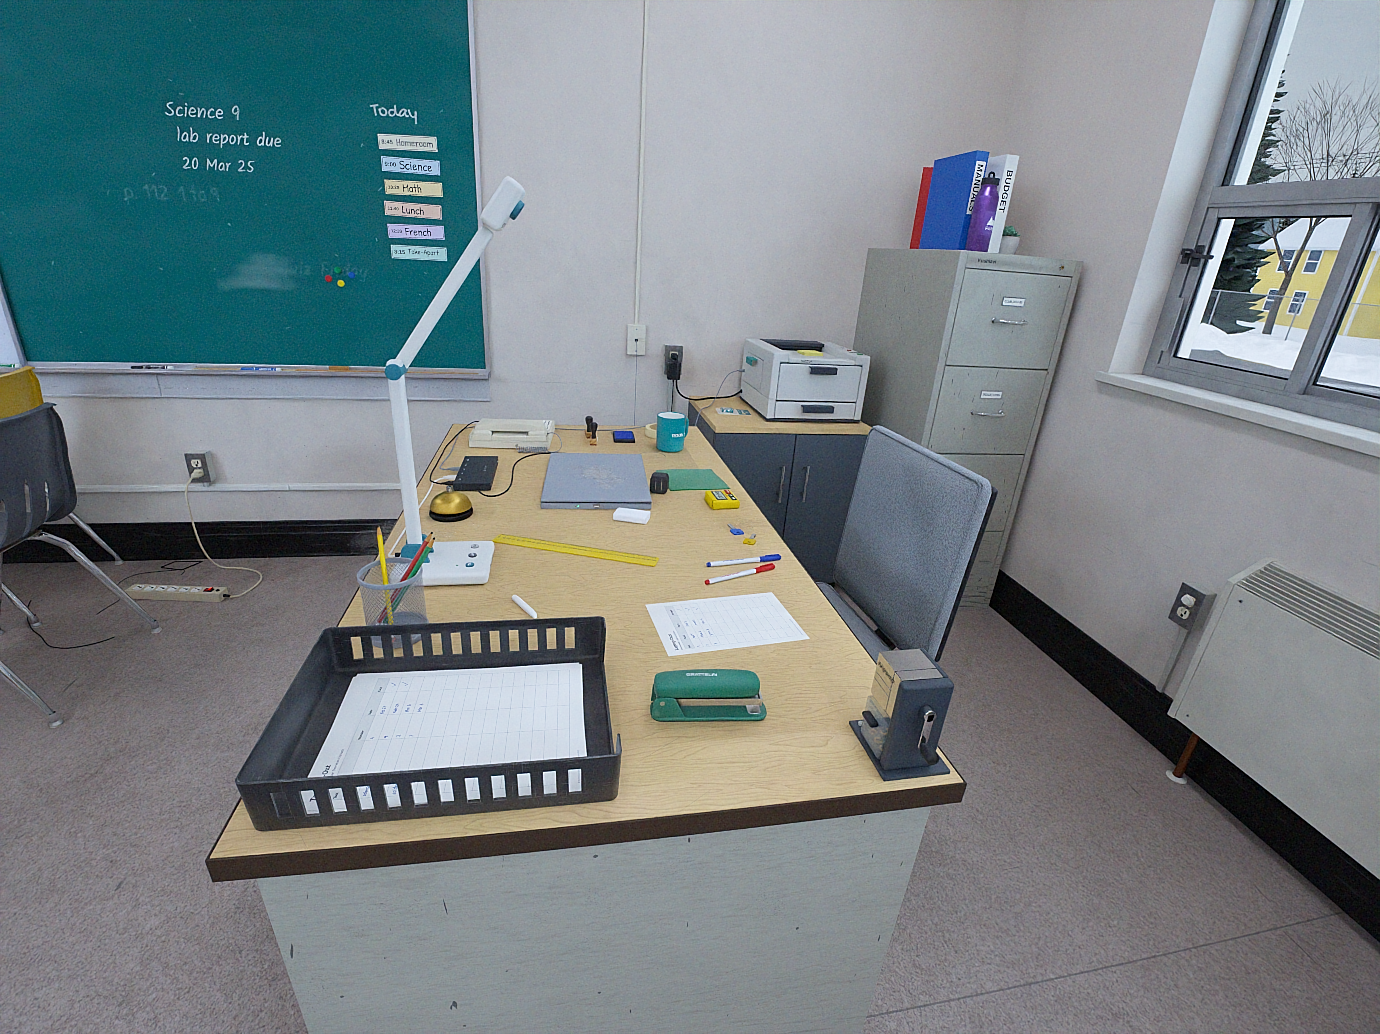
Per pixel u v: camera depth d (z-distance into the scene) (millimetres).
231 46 1921
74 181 1977
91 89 1893
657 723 748
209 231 2105
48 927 1164
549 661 840
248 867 555
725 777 677
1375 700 1236
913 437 2247
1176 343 1920
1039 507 2323
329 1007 661
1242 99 1691
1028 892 1383
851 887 740
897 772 691
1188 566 1755
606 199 2307
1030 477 2366
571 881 649
